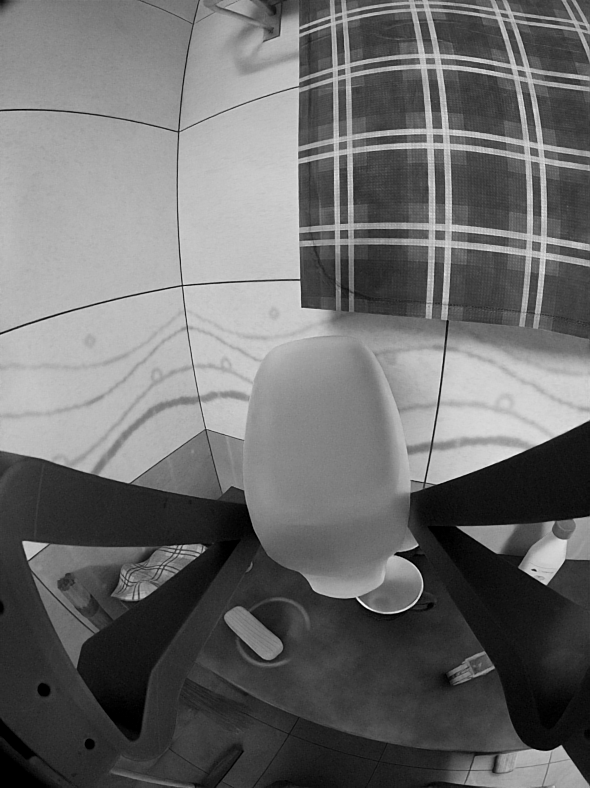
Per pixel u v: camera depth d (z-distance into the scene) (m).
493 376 0.358
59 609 0.263
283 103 0.321
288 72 0.296
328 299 0.235
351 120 0.171
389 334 0.395
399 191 0.180
